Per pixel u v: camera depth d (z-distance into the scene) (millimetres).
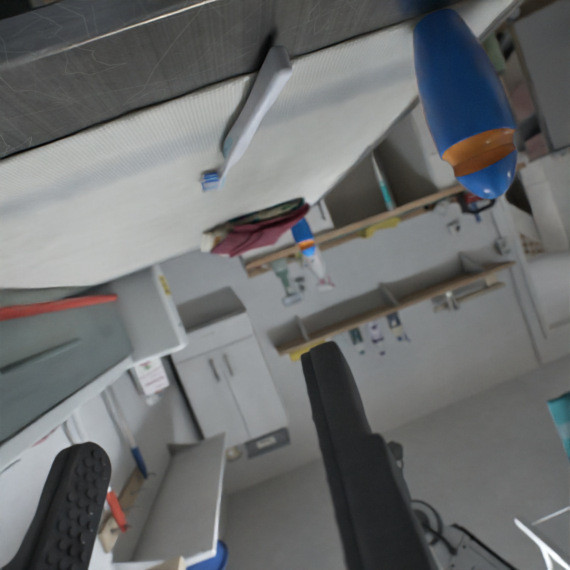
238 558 2037
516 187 7270
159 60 161
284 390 2709
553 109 2338
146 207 374
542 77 2326
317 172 519
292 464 2734
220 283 2646
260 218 653
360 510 77
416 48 208
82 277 665
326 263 2700
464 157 205
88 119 185
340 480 84
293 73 215
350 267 2715
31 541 106
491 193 212
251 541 2134
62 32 134
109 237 442
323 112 295
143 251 626
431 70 199
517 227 6475
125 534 1225
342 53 211
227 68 187
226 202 491
